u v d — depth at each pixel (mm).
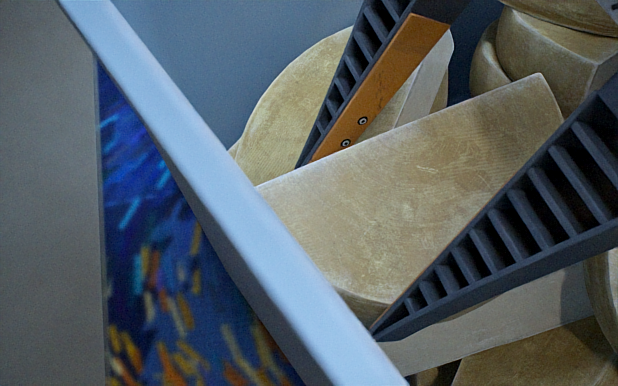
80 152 1525
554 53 311
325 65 329
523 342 301
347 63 263
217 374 397
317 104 322
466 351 312
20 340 1315
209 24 314
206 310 416
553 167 201
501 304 293
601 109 187
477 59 371
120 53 165
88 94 1606
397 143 273
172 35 306
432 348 315
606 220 178
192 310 417
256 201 144
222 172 147
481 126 284
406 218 261
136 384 396
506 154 281
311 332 129
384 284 250
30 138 1550
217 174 147
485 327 302
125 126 487
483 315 299
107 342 409
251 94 360
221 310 416
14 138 1552
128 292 424
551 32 321
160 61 311
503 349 305
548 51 314
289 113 326
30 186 1486
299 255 138
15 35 1708
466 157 276
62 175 1497
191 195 296
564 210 190
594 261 253
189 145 151
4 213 1456
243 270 286
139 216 451
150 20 294
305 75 331
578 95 307
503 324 299
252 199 144
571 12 320
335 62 327
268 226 141
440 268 222
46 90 1617
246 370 397
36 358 1296
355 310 253
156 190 460
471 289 211
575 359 280
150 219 449
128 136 483
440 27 248
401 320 234
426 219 262
